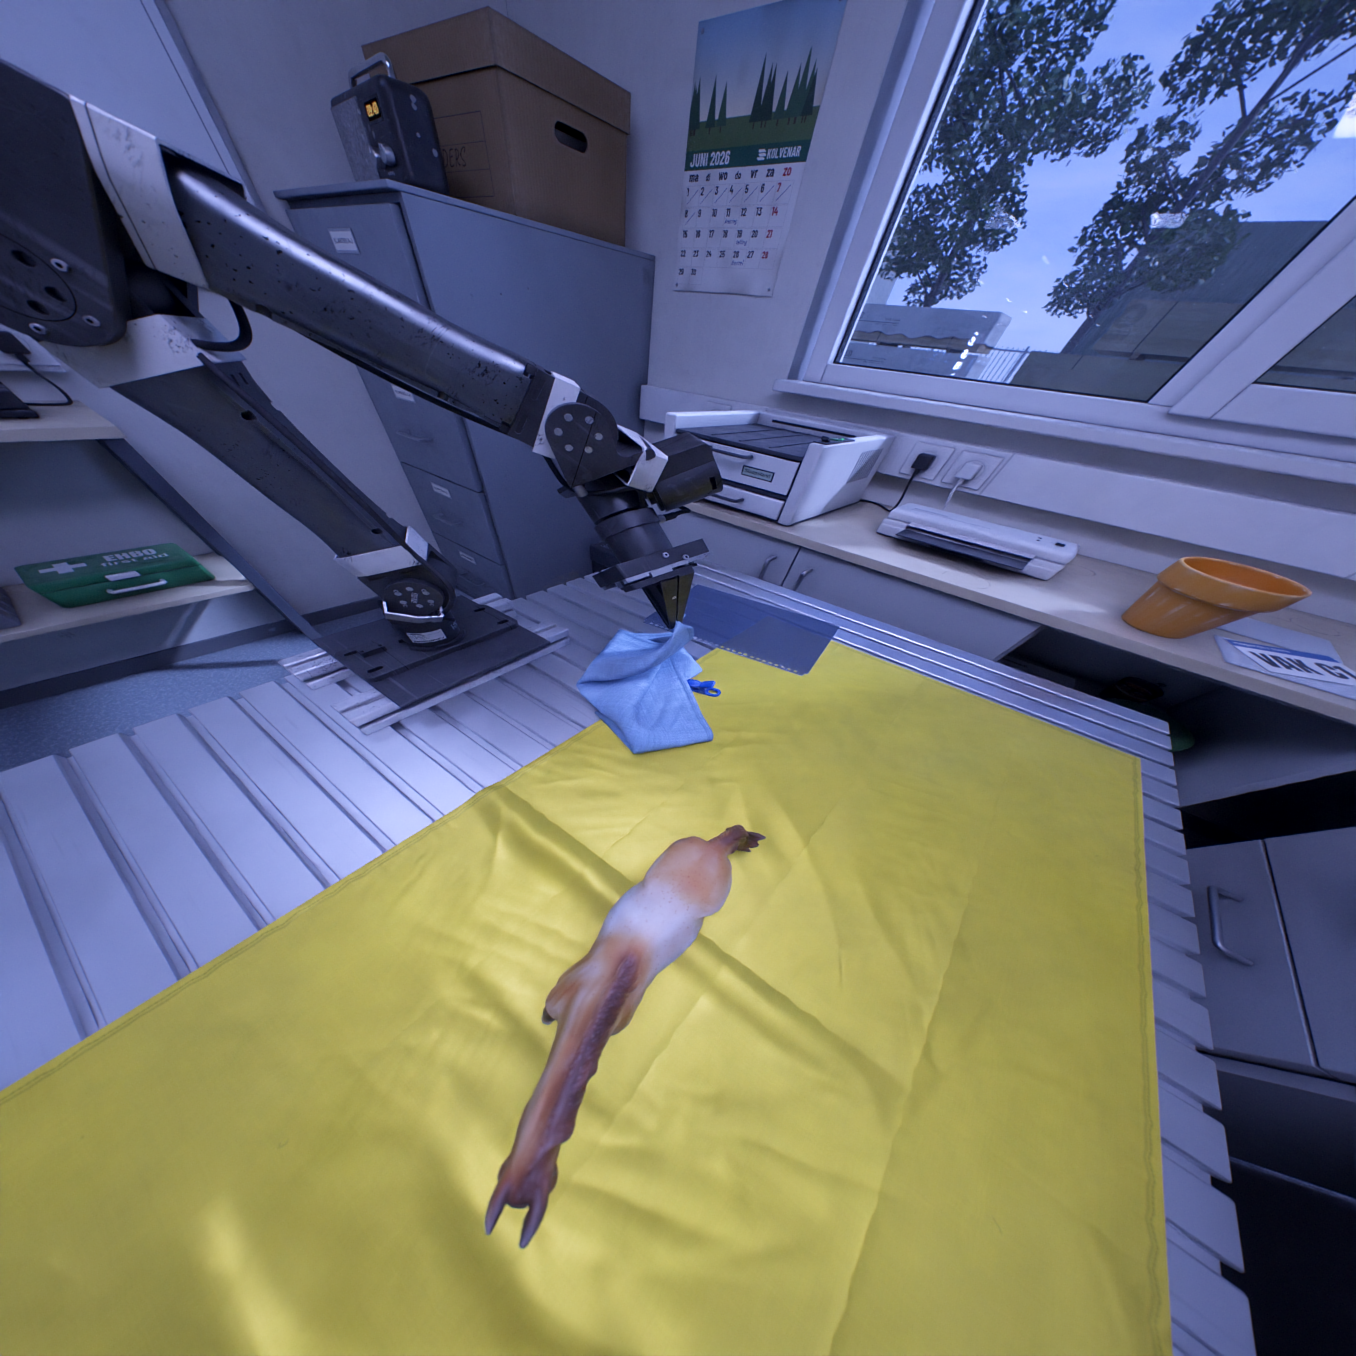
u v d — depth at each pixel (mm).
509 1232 198
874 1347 186
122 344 214
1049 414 818
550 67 720
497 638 509
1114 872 383
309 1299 182
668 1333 184
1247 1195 300
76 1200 196
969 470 875
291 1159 211
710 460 341
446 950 287
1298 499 696
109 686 1206
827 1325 189
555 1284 189
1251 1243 284
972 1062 267
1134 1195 229
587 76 759
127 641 1191
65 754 1025
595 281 969
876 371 934
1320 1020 444
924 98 668
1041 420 776
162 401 238
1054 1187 229
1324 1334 240
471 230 770
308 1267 188
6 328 733
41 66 631
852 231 846
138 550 1011
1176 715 952
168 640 1256
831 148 744
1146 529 795
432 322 236
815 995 287
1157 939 349
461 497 1228
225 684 1255
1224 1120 549
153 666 1272
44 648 1086
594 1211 208
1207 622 584
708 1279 196
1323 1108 428
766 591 764
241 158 797
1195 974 321
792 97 730
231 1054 238
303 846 342
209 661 1325
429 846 341
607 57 839
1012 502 890
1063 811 432
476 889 319
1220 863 659
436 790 382
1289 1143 500
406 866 327
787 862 360
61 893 292
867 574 809
